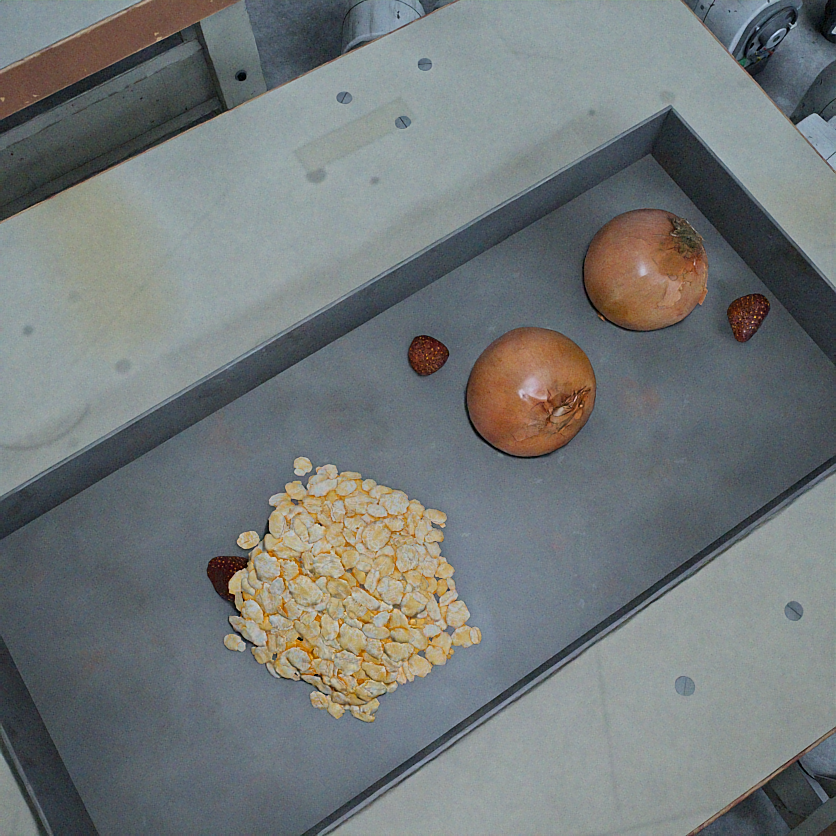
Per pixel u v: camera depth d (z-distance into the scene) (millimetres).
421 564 462
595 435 492
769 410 497
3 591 462
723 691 450
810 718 446
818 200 547
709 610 463
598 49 584
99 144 1171
